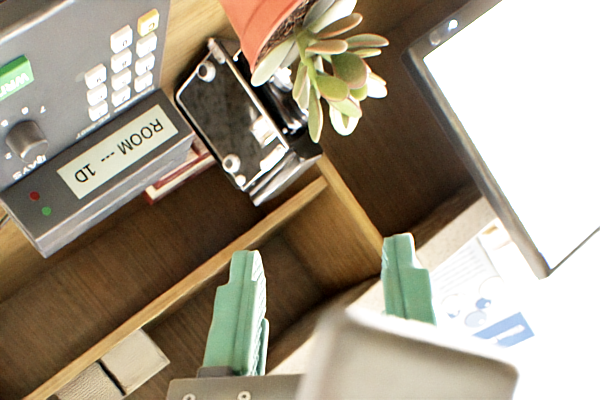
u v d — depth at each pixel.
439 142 0.927
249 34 0.334
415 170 0.915
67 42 0.282
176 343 0.810
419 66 0.575
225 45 0.453
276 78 0.460
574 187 0.635
